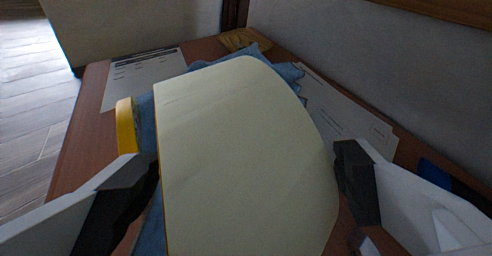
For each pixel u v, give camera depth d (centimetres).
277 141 5.5
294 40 40.0
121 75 25.8
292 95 7.2
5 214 45.9
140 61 29.5
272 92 7.1
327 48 32.8
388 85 25.5
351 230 13.0
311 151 5.8
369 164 5.3
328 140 20.5
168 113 5.4
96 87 23.1
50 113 72.8
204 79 7.4
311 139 6.1
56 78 90.4
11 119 68.4
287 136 5.8
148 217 11.6
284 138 5.7
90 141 17.0
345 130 22.2
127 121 12.3
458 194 15.8
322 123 22.7
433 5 18.9
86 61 101.9
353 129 22.5
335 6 30.5
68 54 94.7
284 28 42.0
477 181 18.6
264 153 5.1
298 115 6.6
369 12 26.2
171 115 5.3
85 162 15.3
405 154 20.4
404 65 23.6
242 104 6.2
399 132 23.2
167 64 29.8
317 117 23.5
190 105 5.8
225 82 7.2
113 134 17.9
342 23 29.6
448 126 20.9
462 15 17.3
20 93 79.5
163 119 5.2
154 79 26.0
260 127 5.7
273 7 44.1
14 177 52.8
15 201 48.3
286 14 40.5
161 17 121.8
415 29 22.1
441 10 18.5
